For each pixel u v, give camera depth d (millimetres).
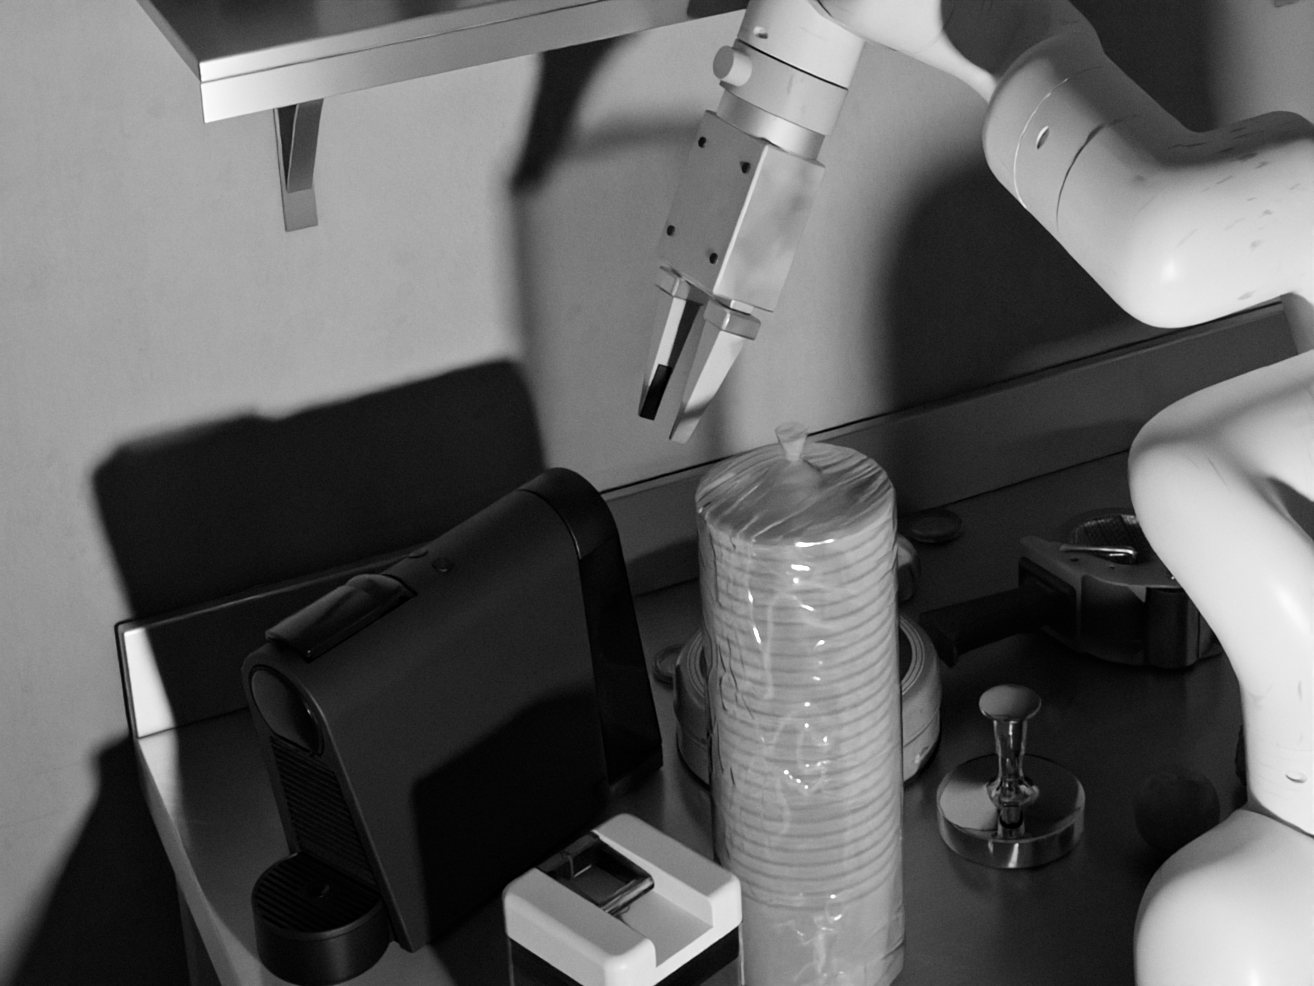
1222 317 2219
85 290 1803
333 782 1602
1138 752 1789
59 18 1747
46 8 1741
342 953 1603
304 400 1892
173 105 1795
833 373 2071
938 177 2064
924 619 1885
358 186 1866
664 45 1937
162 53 1782
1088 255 1335
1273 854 1249
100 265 1803
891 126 2034
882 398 2096
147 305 1824
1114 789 1752
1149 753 1787
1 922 1899
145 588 1878
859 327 2070
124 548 1864
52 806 1892
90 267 1800
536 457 1982
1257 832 1264
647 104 1943
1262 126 1340
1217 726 1810
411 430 1933
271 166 1836
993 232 2099
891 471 2096
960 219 2083
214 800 1810
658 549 2025
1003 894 1657
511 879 1707
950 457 2116
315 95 1534
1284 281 1329
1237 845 1255
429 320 1916
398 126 1867
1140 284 1302
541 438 1979
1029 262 2121
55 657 1863
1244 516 1239
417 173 1882
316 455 1907
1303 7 2170
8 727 1862
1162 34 2118
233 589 1907
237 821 1785
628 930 1445
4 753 1866
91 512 1846
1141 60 2116
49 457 1823
